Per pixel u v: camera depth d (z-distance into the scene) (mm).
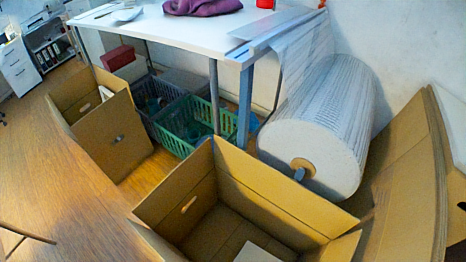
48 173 1039
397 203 382
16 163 1083
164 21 564
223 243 807
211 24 511
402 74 607
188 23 528
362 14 580
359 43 666
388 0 473
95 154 803
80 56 2309
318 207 467
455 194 285
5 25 1374
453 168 275
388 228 360
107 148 852
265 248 785
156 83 1368
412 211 309
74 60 2243
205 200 798
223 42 416
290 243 733
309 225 540
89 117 694
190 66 1492
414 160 398
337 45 738
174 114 1178
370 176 631
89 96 1069
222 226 859
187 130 1257
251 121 1177
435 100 446
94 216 877
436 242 204
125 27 568
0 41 1271
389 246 316
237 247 798
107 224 854
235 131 962
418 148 402
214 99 553
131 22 604
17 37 1337
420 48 490
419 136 422
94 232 820
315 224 518
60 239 769
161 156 1134
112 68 1154
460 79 412
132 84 1303
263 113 1309
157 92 1452
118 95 772
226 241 817
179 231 733
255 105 1309
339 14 643
